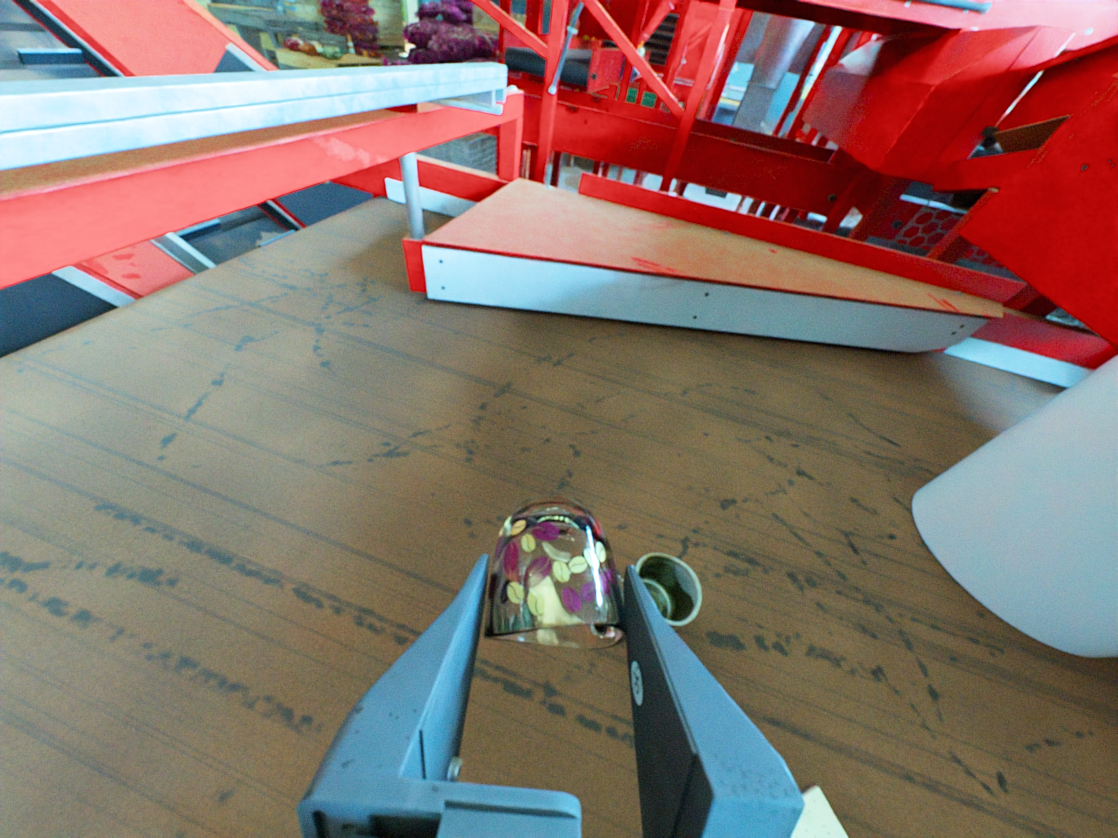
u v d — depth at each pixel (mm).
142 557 317
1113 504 300
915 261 706
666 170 1908
